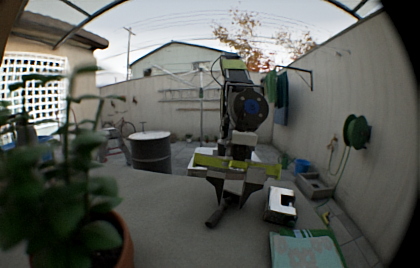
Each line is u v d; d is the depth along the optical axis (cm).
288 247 12.3
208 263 13.9
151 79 414.2
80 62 179.7
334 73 97.6
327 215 80.5
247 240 17.1
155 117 442.9
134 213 23.9
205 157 28.0
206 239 18.3
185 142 409.3
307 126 184.1
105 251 8.3
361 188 57.5
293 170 195.5
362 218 43.7
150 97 430.2
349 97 79.4
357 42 39.4
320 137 146.7
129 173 41.4
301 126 205.0
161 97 421.3
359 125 58.1
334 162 111.5
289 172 190.5
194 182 36.7
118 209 24.5
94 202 9.7
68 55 149.4
